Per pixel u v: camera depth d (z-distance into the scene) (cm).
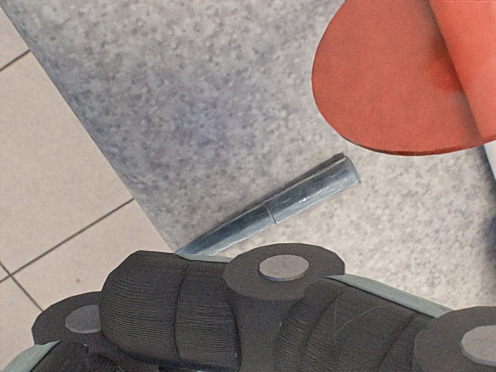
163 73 19.8
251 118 21.1
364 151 22.6
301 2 19.9
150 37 19.2
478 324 11.0
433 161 23.5
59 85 19.7
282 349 12.3
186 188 21.6
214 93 20.4
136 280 13.8
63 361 13.5
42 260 127.1
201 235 22.5
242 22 19.7
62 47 18.8
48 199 122.2
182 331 13.3
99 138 20.6
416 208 24.2
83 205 124.4
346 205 23.3
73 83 19.4
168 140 20.7
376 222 24.0
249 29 19.8
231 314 13.1
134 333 13.7
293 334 12.2
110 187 124.2
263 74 20.6
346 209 23.4
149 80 19.8
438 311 11.6
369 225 24.0
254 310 12.7
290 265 13.4
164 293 13.6
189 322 13.3
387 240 24.5
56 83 19.7
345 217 23.6
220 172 21.6
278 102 21.1
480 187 24.5
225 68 20.2
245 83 20.6
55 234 125.5
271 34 20.1
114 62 19.3
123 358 14.2
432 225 24.7
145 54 19.4
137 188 21.5
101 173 122.6
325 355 11.7
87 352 13.9
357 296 12.1
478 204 24.8
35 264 127.1
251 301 12.6
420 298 12.3
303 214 23.1
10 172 118.2
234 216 22.4
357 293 12.2
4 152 116.3
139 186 21.4
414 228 24.5
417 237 24.7
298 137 21.8
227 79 20.4
